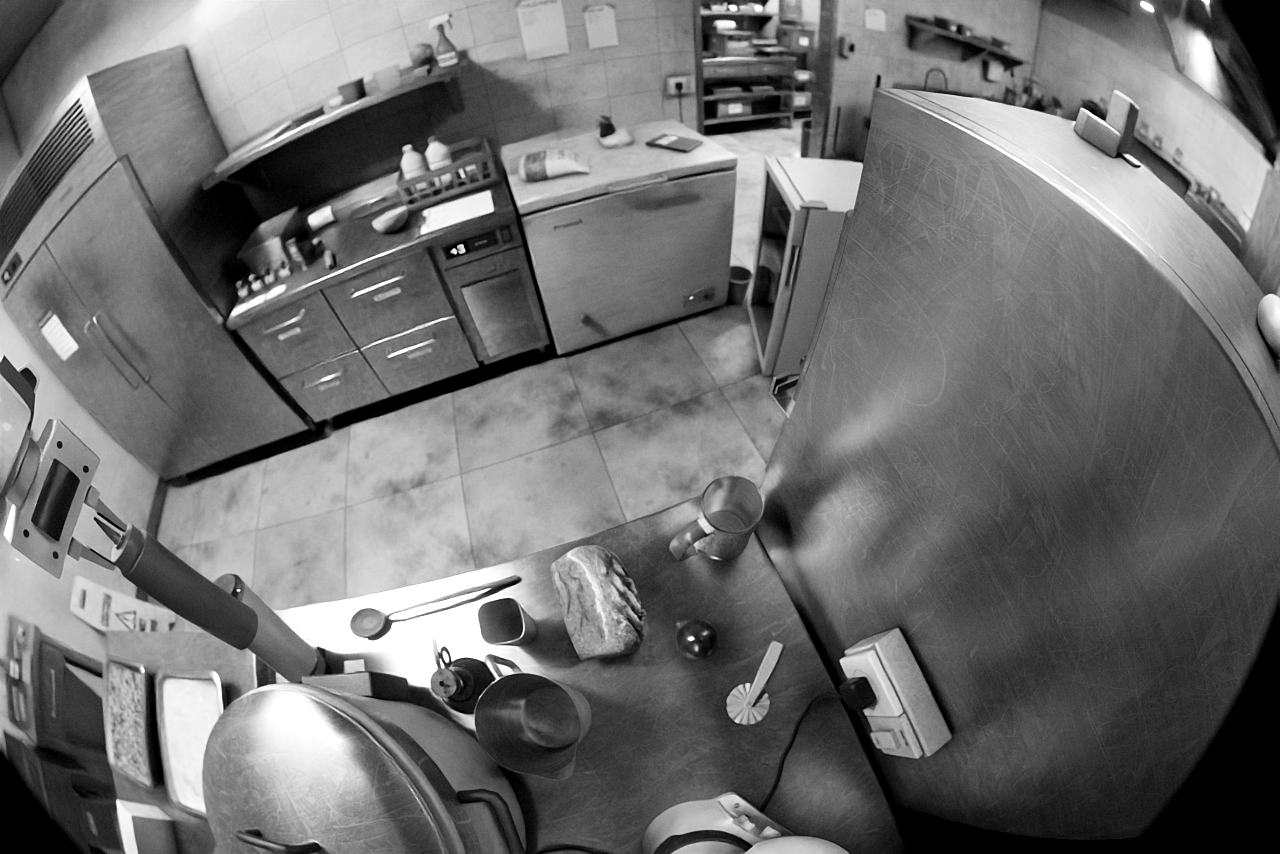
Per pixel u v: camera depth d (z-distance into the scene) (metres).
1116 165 0.165
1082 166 0.142
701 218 1.758
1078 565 0.131
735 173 1.640
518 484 1.680
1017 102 2.338
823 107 2.281
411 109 1.667
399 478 1.746
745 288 2.149
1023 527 0.180
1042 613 0.155
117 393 1.176
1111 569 0.104
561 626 0.569
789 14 3.535
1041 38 1.873
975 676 0.214
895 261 0.259
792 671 0.476
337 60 1.364
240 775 0.196
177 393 1.353
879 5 1.750
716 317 2.193
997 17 1.788
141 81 0.701
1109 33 1.035
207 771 0.188
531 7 1.498
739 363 1.969
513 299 1.749
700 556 0.620
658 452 1.710
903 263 0.252
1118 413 0.108
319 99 1.452
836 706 0.425
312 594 1.378
